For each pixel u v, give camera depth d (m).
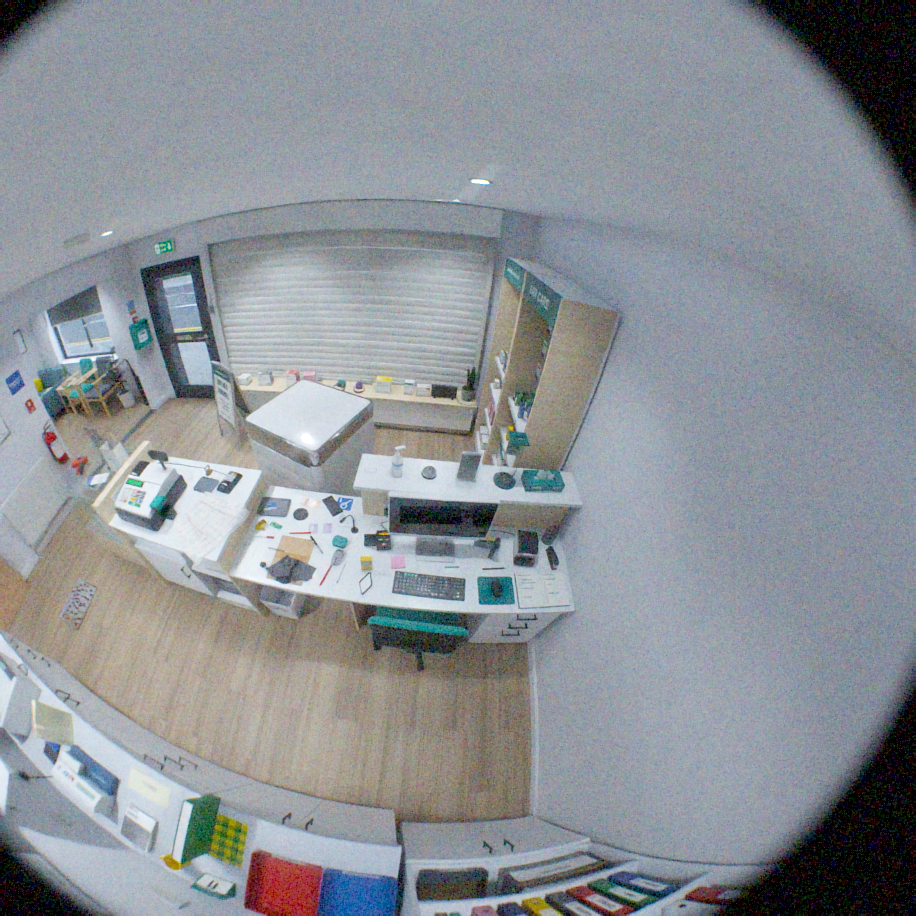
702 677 0.521
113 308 3.294
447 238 2.691
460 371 3.557
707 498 0.728
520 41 0.080
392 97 0.201
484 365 3.549
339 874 0.385
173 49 0.053
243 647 1.837
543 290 1.542
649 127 0.135
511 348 2.215
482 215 2.366
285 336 3.480
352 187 1.239
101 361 3.683
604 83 0.099
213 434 3.625
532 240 2.597
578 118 0.177
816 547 0.287
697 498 0.776
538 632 1.765
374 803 1.100
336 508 1.969
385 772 1.274
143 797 0.450
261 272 3.016
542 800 0.965
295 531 1.826
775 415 0.470
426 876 0.434
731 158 0.102
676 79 0.054
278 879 0.332
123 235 1.348
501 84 0.148
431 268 2.900
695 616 0.655
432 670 1.833
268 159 0.450
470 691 1.710
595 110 0.147
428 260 2.849
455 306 3.108
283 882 0.324
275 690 1.636
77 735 0.525
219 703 1.482
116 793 0.400
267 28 0.065
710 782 0.249
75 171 0.152
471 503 1.509
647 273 1.038
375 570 1.665
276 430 2.135
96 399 3.595
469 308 3.104
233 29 0.056
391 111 0.244
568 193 0.677
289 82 0.147
